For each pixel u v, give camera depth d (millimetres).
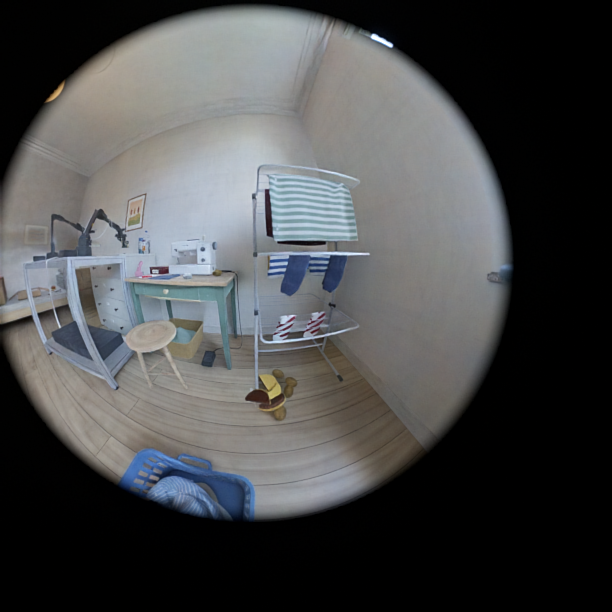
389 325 403
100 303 738
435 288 183
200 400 440
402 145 189
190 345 790
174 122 1000
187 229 1161
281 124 1038
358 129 389
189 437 203
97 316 800
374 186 471
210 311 1215
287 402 437
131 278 674
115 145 920
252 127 1053
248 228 1151
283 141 1065
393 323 379
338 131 570
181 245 888
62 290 699
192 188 1129
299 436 222
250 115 1031
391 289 431
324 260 645
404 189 285
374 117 232
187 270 865
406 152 189
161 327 572
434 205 158
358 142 448
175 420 274
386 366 328
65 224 852
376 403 232
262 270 1176
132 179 1120
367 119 282
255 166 1102
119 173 1110
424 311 219
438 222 157
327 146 787
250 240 1159
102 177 1111
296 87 596
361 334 606
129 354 541
